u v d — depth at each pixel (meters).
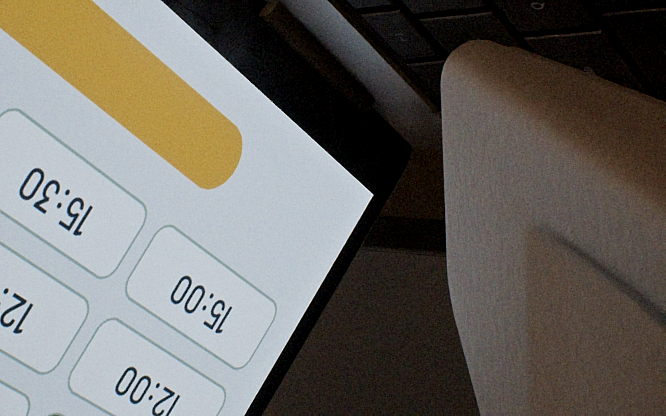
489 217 0.057
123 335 0.349
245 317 0.376
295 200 0.378
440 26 0.344
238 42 0.352
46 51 0.315
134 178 0.340
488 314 0.059
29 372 0.333
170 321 0.359
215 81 0.350
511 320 0.056
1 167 0.314
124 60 0.330
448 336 0.624
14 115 0.313
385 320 0.627
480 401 0.062
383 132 0.395
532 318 0.054
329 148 0.383
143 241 0.347
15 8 0.307
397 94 0.380
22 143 0.316
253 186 0.367
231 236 0.366
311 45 0.364
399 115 0.390
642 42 0.326
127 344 0.351
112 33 0.326
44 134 0.320
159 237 0.350
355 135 0.388
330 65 0.371
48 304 0.332
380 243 0.556
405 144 0.403
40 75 0.315
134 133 0.337
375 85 0.379
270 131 0.366
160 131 0.342
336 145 0.384
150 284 0.351
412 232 0.552
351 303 0.619
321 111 0.377
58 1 0.314
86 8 0.319
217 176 0.358
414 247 0.549
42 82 0.316
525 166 0.052
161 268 0.353
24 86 0.313
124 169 0.338
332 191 0.387
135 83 0.334
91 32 0.322
